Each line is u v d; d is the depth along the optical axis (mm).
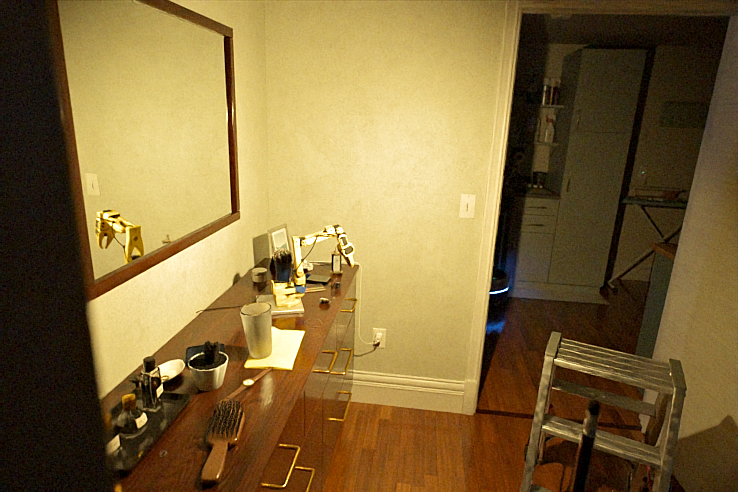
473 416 2524
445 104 2144
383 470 2119
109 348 1207
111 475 242
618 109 3893
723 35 3627
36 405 215
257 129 2151
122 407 1117
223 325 1570
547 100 4310
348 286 1963
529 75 4434
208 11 1609
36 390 213
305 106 2228
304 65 2178
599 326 3687
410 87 2144
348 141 2246
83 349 220
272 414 1122
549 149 4560
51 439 222
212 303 1743
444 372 2511
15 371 207
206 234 1650
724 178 1914
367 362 2555
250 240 2160
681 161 4463
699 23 3229
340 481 2047
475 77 2096
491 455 2238
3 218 191
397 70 2131
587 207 4137
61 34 947
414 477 2085
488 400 2671
